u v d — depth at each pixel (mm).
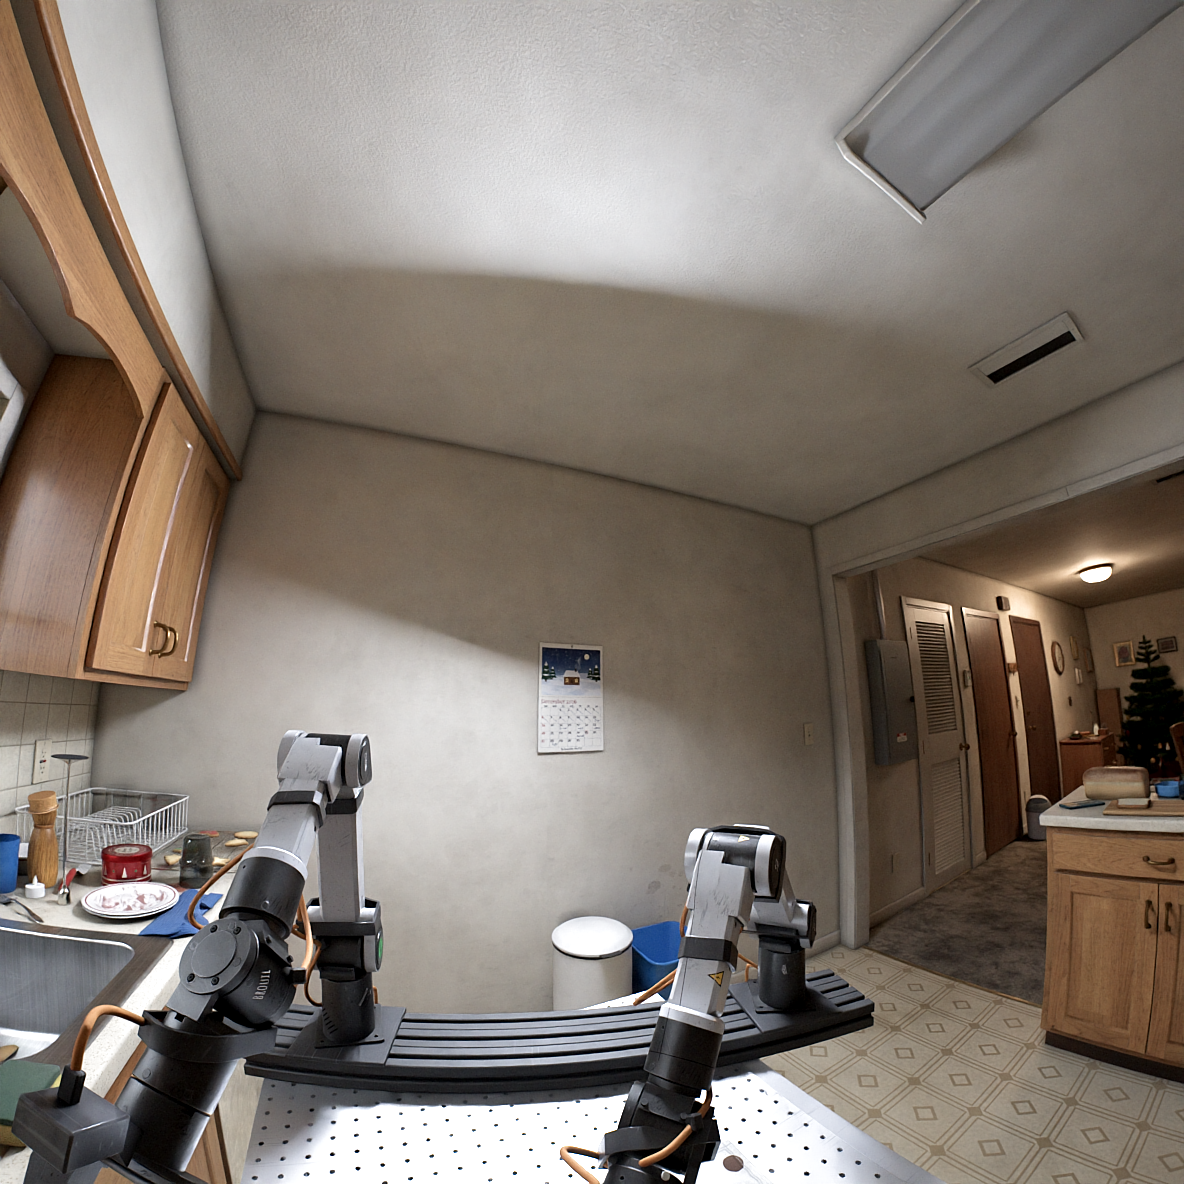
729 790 2063
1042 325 1092
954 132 604
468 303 1180
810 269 1050
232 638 1372
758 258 1033
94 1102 122
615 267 1079
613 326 1280
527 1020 553
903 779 2645
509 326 1272
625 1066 470
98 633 759
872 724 2607
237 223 847
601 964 1328
